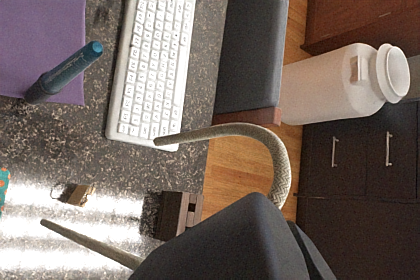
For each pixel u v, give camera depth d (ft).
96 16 1.773
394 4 5.496
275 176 0.494
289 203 6.332
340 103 5.082
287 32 6.683
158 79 1.902
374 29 5.909
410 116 5.082
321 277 0.380
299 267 0.332
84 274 1.638
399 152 5.090
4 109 1.488
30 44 1.569
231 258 0.325
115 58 1.819
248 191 5.722
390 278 4.808
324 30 6.484
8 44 1.515
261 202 0.398
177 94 1.963
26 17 1.568
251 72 2.273
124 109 1.761
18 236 1.483
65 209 1.609
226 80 2.435
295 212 6.416
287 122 6.098
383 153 5.271
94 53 0.936
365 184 5.384
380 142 5.345
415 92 6.516
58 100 1.624
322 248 5.709
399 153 5.087
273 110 2.124
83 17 1.728
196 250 0.382
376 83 4.793
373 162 5.361
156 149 1.928
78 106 1.682
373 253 5.059
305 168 6.485
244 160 5.720
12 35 1.527
